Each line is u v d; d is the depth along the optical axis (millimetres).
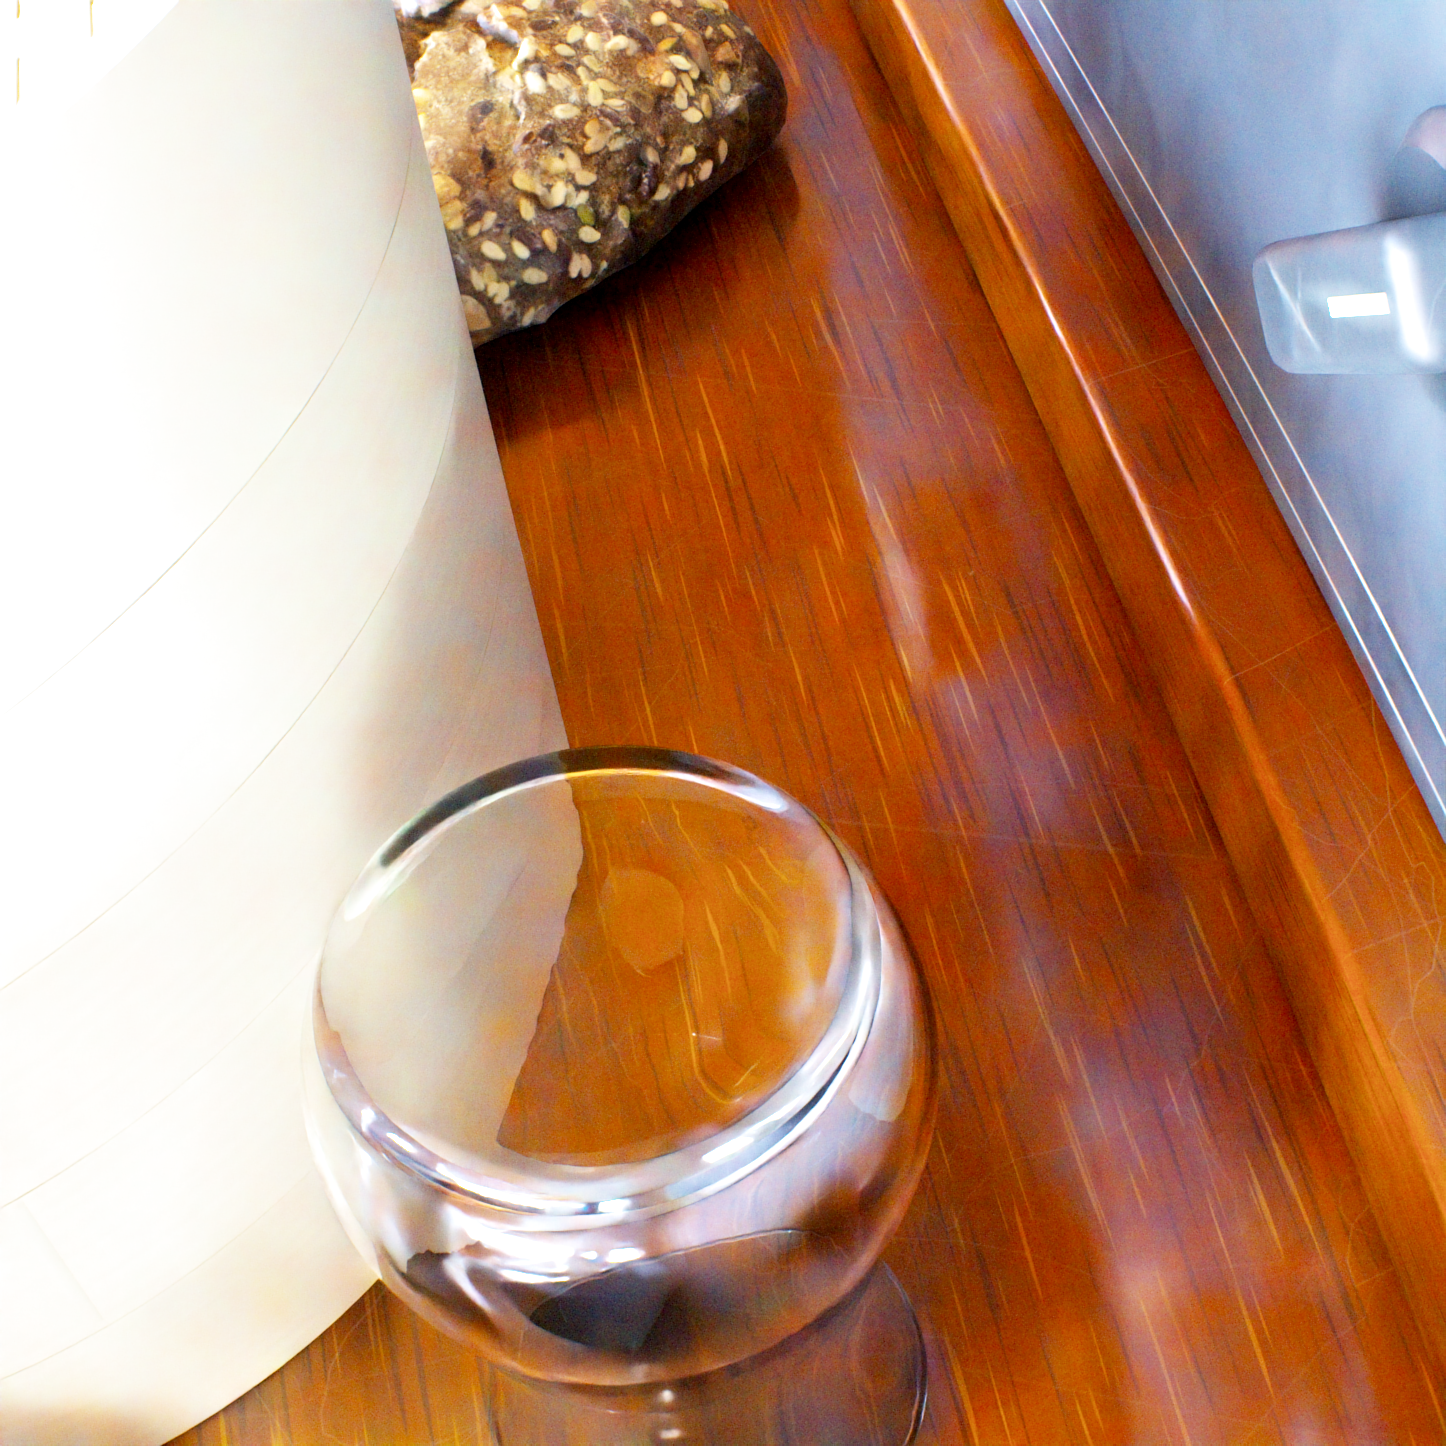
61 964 220
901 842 322
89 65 182
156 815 220
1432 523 251
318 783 240
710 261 408
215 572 215
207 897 231
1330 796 284
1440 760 265
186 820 224
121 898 222
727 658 348
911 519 362
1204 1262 276
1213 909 309
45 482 192
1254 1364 267
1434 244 189
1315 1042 287
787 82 441
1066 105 367
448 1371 278
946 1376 271
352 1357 281
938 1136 292
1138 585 330
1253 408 307
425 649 256
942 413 376
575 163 386
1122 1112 291
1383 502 265
